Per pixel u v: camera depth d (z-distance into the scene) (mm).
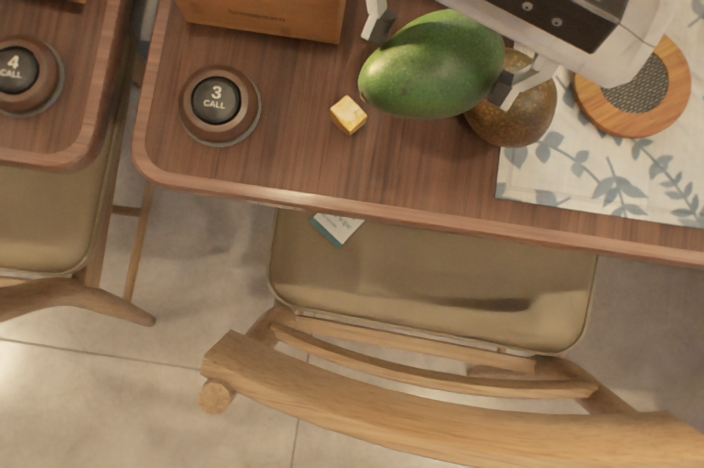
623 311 1283
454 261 829
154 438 1240
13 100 549
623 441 516
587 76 382
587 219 562
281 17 538
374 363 680
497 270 829
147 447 1238
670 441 514
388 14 416
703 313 1285
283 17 538
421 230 833
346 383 562
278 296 834
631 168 566
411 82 409
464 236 833
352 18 580
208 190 560
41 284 749
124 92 862
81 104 567
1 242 824
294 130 567
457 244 832
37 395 1246
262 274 1280
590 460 479
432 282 827
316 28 549
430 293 827
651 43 356
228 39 576
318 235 833
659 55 568
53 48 572
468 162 566
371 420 482
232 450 1239
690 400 1264
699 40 581
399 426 486
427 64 406
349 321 1272
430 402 572
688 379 1269
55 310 1265
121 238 1284
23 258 823
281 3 513
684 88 565
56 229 828
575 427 548
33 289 725
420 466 1242
